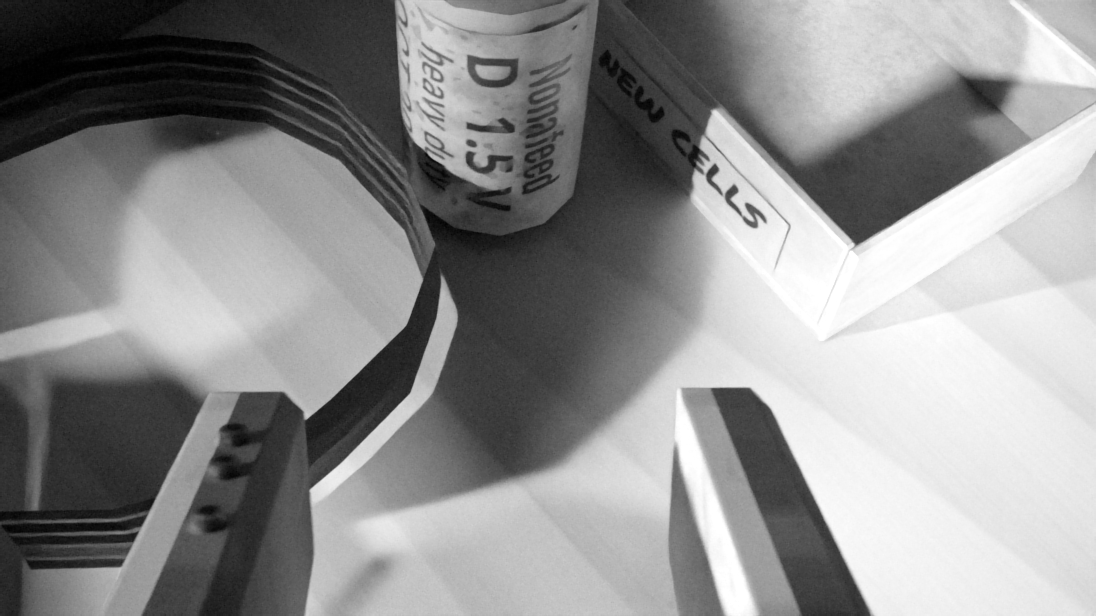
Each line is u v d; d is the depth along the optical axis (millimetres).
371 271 258
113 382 243
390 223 265
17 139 263
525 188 249
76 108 266
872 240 234
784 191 240
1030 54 270
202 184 267
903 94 286
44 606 220
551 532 231
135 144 272
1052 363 255
